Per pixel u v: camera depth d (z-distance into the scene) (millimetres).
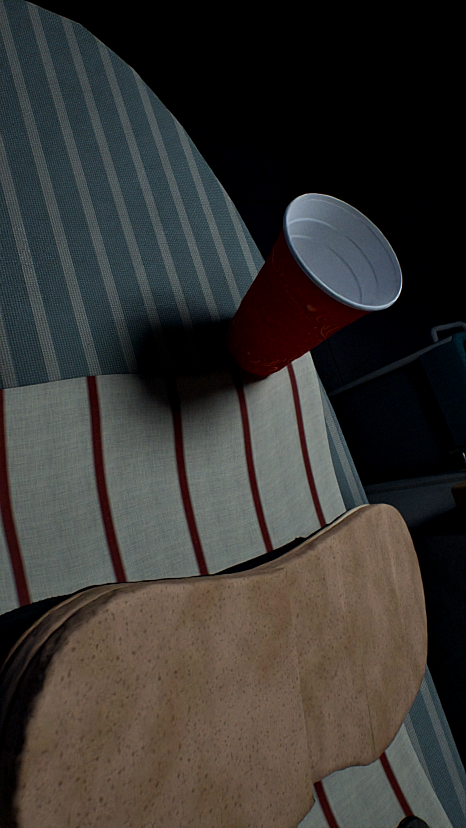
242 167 1747
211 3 1613
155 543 265
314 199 264
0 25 327
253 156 1796
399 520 308
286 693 173
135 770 120
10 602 225
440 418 892
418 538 482
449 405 856
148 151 354
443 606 469
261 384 333
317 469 334
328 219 278
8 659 123
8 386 255
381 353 1786
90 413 271
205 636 149
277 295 259
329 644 206
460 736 479
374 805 278
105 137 339
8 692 114
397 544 292
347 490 342
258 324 283
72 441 261
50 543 241
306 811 165
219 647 153
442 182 2428
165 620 139
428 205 2290
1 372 256
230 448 307
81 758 110
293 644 183
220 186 380
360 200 2035
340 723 198
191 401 304
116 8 1699
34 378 263
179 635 141
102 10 1663
